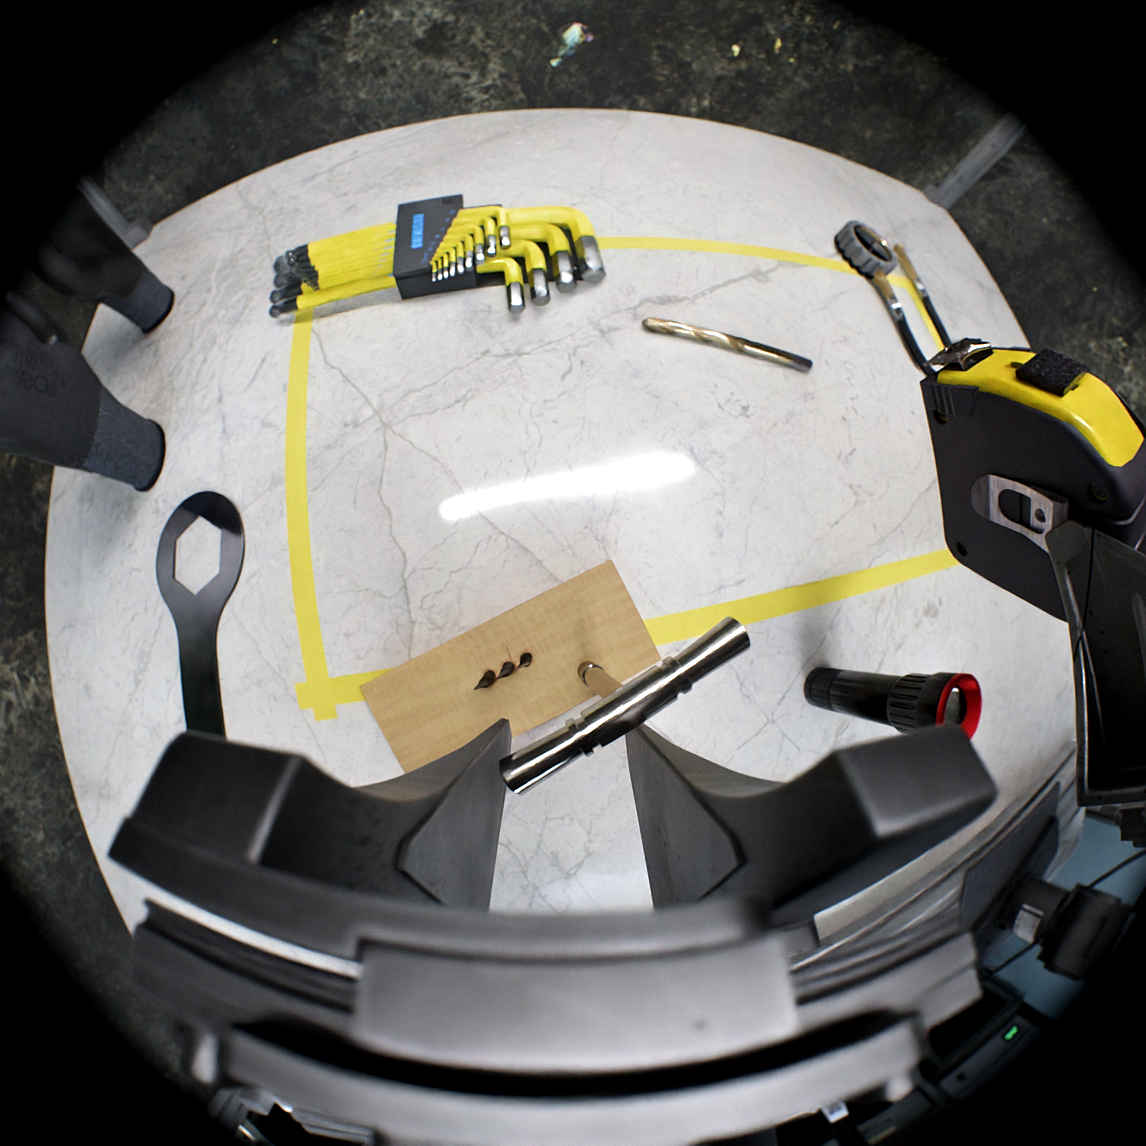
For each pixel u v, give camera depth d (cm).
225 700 21.9
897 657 27.0
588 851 23.6
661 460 26.3
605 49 21.9
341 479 24.1
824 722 25.9
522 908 22.7
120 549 21.6
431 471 24.8
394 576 24.0
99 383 15.2
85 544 21.0
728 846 5.3
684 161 30.4
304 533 23.5
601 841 23.7
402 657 23.6
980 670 28.1
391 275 23.7
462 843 7.7
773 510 26.8
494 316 26.2
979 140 21.9
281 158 25.5
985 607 28.8
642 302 27.5
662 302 27.7
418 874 5.3
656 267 28.0
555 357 26.3
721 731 25.1
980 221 32.9
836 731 25.9
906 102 21.4
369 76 19.8
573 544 25.2
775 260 29.7
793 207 31.3
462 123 28.5
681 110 30.9
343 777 22.5
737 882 5.1
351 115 24.0
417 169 27.2
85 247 10.8
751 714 25.4
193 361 23.5
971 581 28.7
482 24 16.9
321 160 26.5
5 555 14.9
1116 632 5.3
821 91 24.3
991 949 21.3
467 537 24.6
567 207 25.6
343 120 24.2
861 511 27.7
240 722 21.9
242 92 14.6
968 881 21.4
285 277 23.0
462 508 24.8
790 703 25.7
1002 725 28.1
